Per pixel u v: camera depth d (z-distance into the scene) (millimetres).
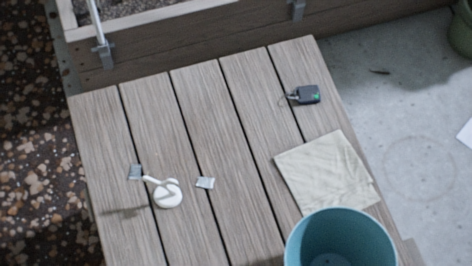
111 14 1775
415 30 2100
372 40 2079
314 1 1880
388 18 2090
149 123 1318
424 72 2033
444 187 1869
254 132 1315
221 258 1203
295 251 1157
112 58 1815
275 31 1952
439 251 1787
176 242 1214
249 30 1906
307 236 1168
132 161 1281
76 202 1818
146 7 1788
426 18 2121
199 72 1372
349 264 1198
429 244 1795
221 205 1247
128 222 1228
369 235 1151
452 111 1976
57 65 2015
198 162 1286
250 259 1203
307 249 1184
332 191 1260
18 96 1958
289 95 1354
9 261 1745
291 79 1371
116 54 1804
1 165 1862
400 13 2087
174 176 1270
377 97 1990
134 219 1231
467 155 1914
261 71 1377
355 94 1993
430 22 2115
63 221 1796
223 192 1258
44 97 1957
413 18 2120
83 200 1823
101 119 1319
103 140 1299
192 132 1312
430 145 1925
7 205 1812
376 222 1111
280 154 1287
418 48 2070
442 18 2123
